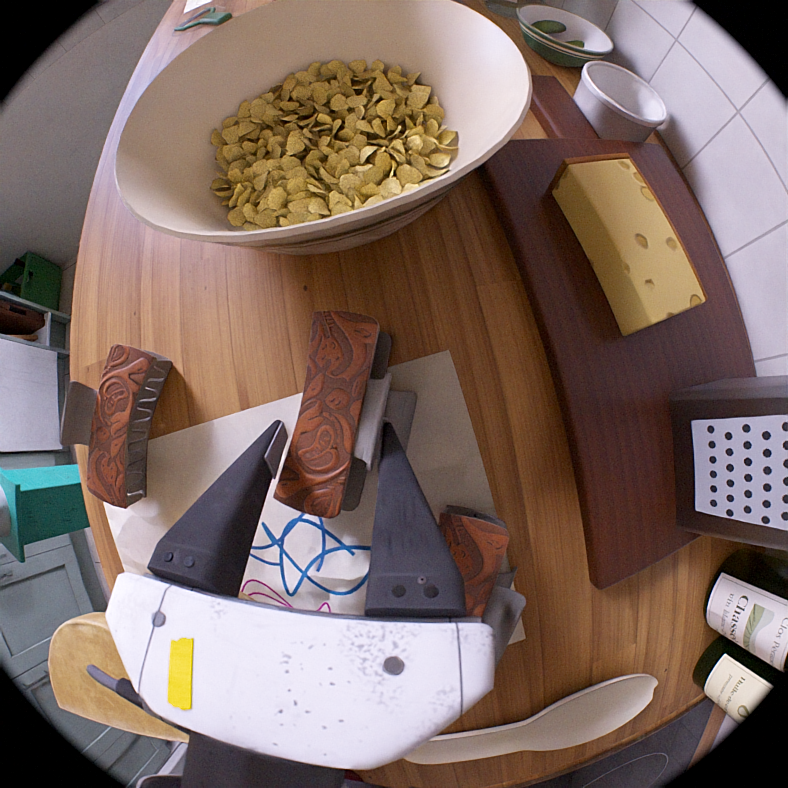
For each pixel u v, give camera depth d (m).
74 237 1.135
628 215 0.170
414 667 0.075
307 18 0.167
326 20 0.172
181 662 0.070
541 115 0.224
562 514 0.203
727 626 0.147
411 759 0.175
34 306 0.960
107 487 0.178
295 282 0.225
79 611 0.846
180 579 0.103
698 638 0.182
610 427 0.190
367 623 0.087
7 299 0.811
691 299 0.163
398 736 0.059
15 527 0.291
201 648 0.075
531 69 0.245
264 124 0.206
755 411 0.117
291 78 0.204
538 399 0.212
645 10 0.144
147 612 0.081
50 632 0.651
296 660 0.076
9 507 0.295
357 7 0.162
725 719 0.153
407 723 0.062
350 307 0.222
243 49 0.172
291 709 0.064
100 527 0.211
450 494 0.207
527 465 0.208
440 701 0.067
